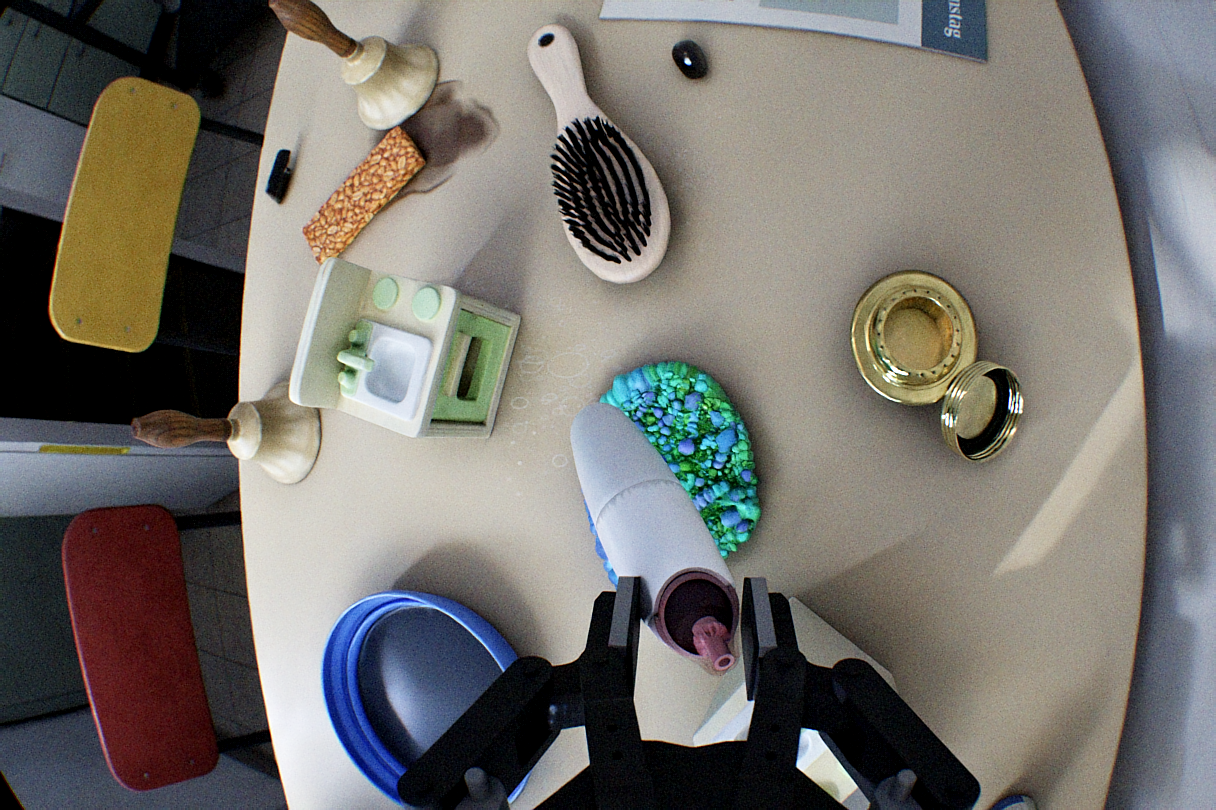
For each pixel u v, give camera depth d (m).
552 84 0.418
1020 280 0.353
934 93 0.373
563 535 0.420
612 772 0.126
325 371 0.346
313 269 0.493
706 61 0.415
